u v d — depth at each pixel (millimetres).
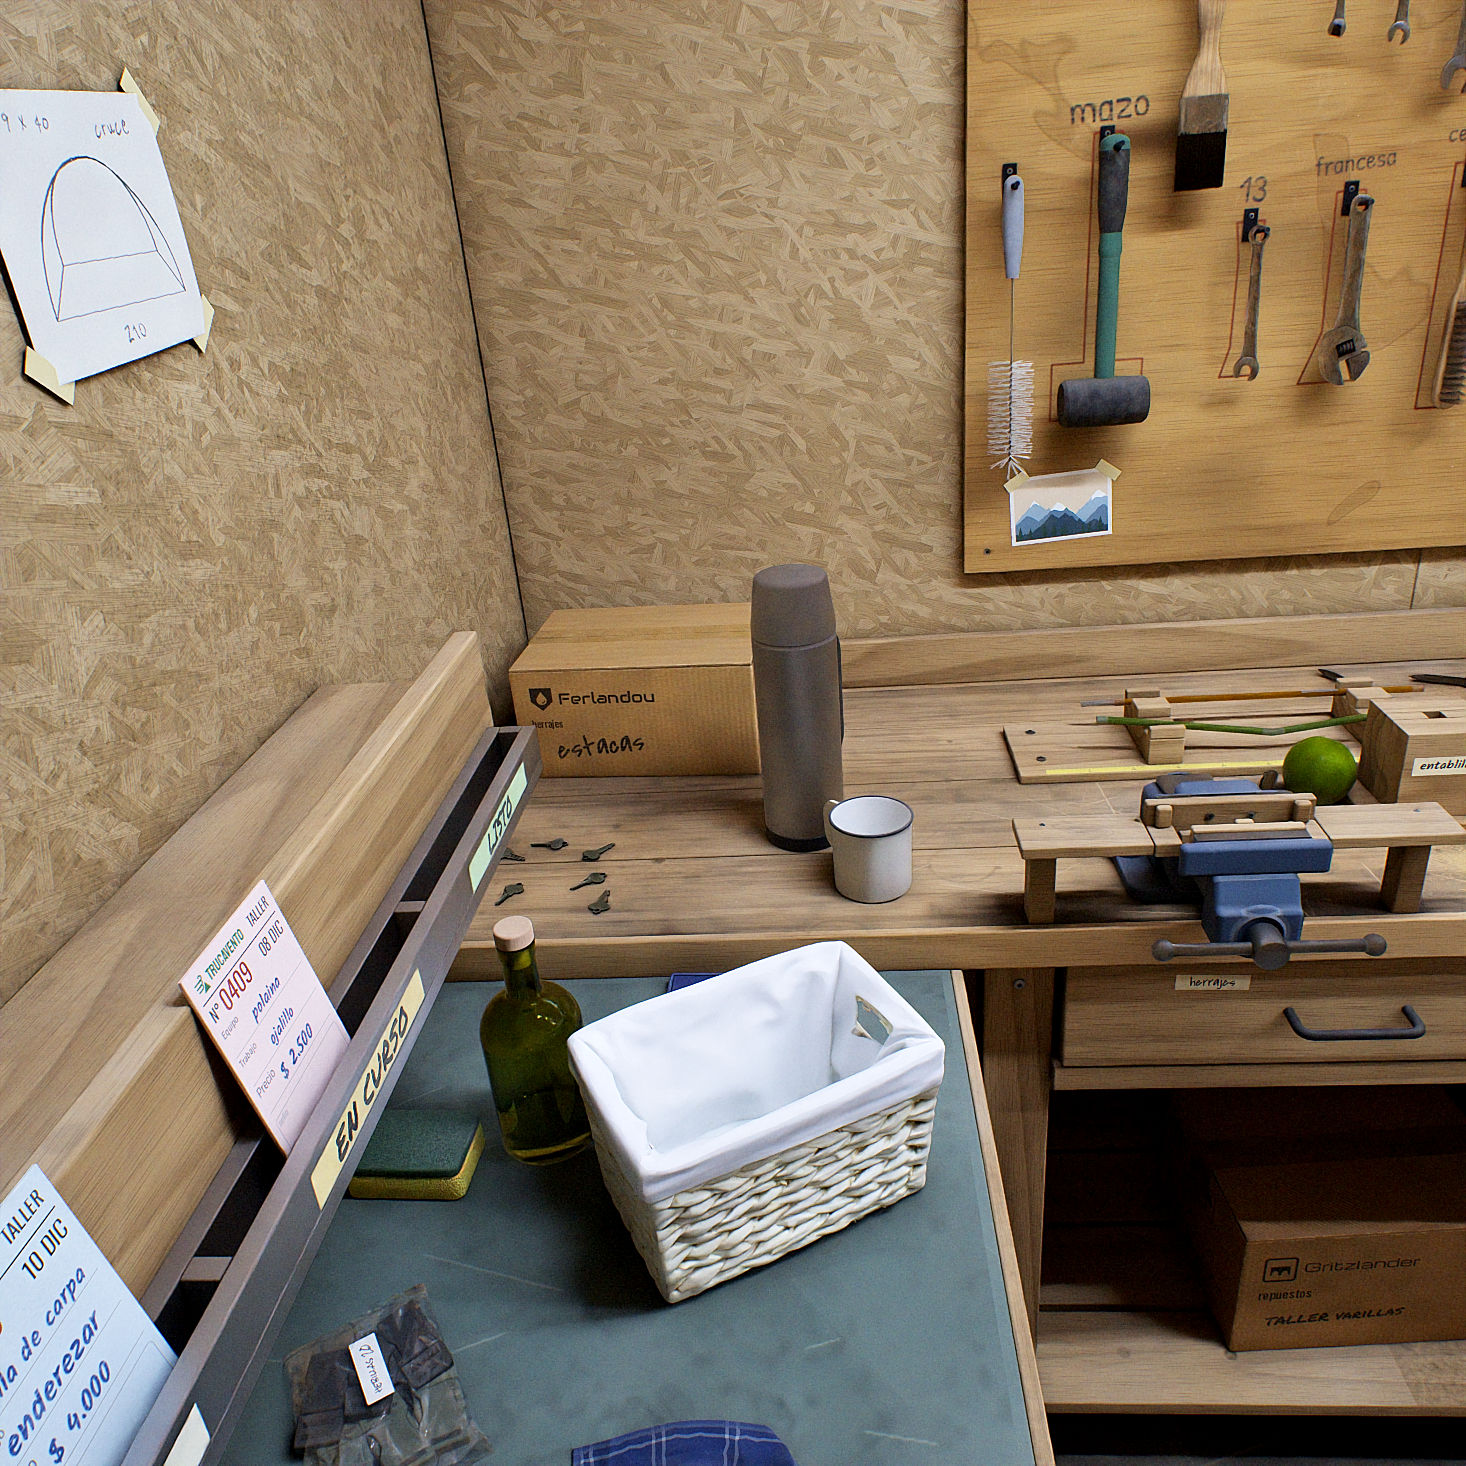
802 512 1557
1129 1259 1600
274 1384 765
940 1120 931
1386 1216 1393
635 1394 738
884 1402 720
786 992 902
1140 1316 1519
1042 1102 1214
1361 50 1274
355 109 1123
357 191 1119
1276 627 1563
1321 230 1353
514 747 930
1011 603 1593
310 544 984
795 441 1517
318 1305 818
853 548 1574
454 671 895
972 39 1293
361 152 1133
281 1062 566
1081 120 1320
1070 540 1530
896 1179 836
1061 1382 1446
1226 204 1348
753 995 895
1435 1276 1405
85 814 676
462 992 1136
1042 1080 1201
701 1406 727
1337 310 1389
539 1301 806
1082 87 1307
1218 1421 1553
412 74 1289
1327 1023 1125
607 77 1350
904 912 1129
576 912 1176
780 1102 920
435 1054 1054
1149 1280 1567
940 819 1288
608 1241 848
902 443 1509
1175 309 1400
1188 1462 1508
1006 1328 759
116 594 714
